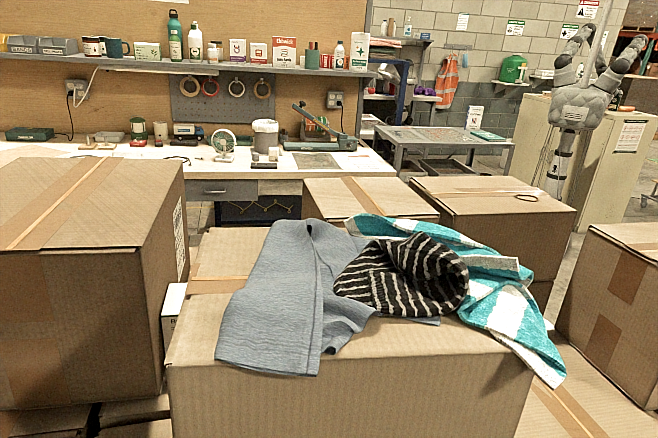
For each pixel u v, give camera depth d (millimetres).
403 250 464
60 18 2302
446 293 441
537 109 4392
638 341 877
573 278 1034
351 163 2369
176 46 2273
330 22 2578
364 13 2596
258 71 2374
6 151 2149
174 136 2548
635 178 3825
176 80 2523
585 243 996
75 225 615
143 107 2563
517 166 4719
